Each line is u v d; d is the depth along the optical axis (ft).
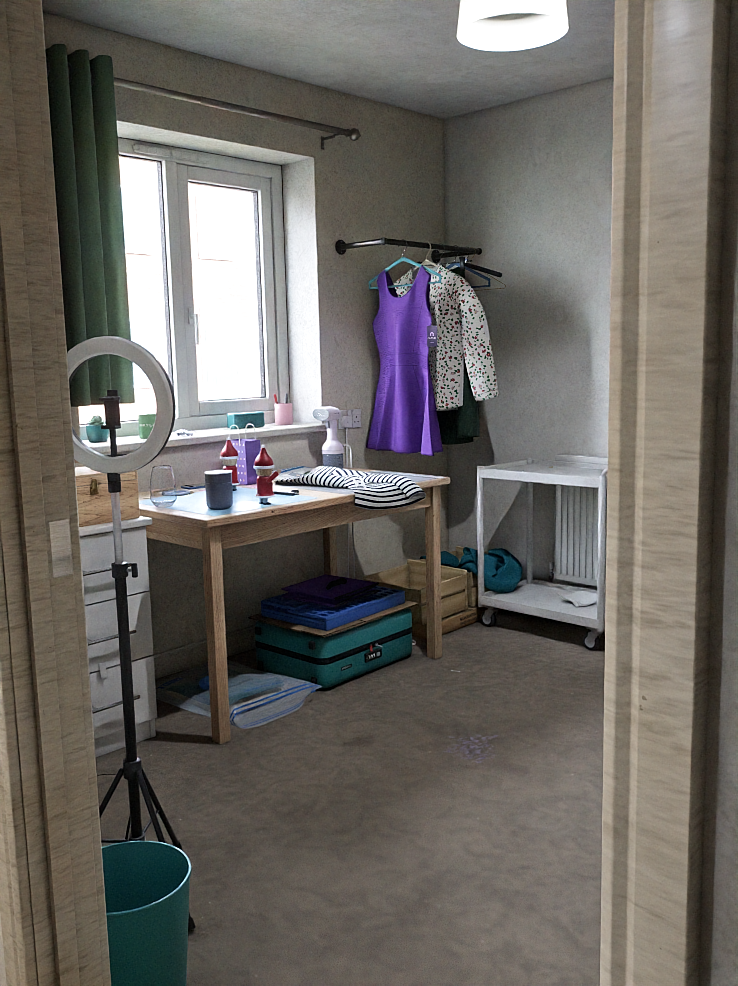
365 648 11.671
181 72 11.394
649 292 1.752
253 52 11.545
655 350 1.758
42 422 4.109
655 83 1.695
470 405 13.644
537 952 6.268
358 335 14.031
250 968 6.173
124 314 10.452
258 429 12.765
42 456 4.123
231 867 7.402
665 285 1.728
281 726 10.209
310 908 6.827
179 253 12.406
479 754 9.379
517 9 7.726
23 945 4.275
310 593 11.670
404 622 12.231
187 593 12.128
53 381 4.130
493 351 14.930
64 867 4.335
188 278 12.590
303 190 13.300
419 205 14.785
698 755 1.827
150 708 9.866
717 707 1.825
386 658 12.008
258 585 13.006
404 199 14.517
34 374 4.063
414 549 15.424
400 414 13.446
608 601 1.904
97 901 4.539
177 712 10.686
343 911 6.781
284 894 7.013
